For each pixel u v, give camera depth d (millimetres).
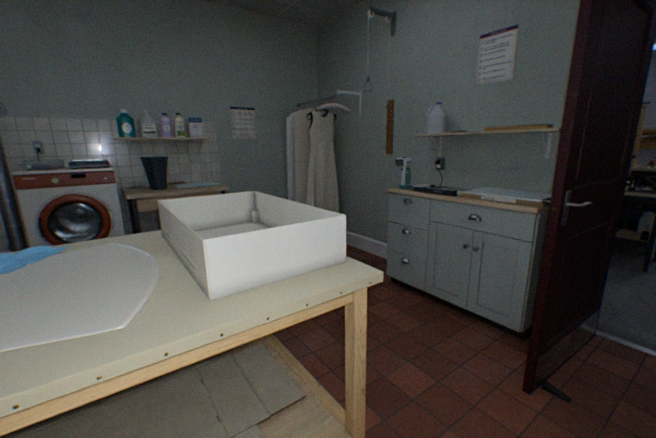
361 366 1121
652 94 5552
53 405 613
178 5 3124
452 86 2647
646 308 2433
